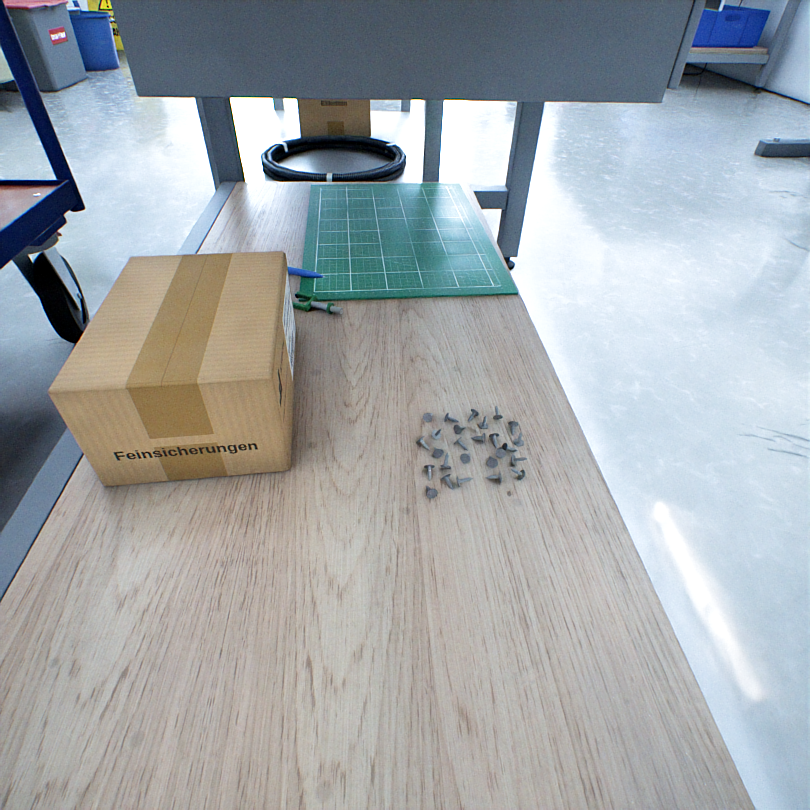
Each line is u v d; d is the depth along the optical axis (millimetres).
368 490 439
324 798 278
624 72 569
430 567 385
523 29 537
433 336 619
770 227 1418
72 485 436
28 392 825
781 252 1295
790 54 2810
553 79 570
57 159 794
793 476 726
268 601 362
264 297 466
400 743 298
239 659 332
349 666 330
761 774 457
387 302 677
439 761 292
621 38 548
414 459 467
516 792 282
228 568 380
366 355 586
